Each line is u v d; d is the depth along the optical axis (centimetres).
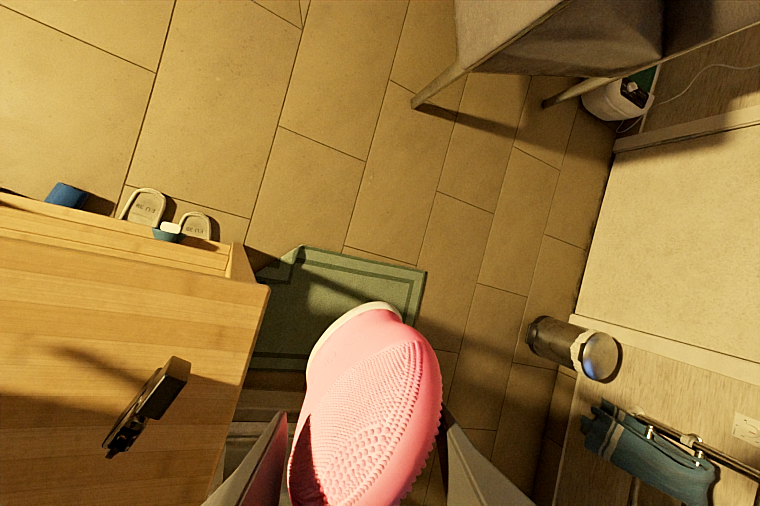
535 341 148.7
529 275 150.5
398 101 118.0
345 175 111.8
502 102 137.1
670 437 115.4
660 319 133.5
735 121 130.0
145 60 88.3
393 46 115.8
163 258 51.8
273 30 99.9
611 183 164.0
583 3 85.1
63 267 22.5
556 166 152.4
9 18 79.1
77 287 22.8
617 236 155.0
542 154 148.4
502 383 148.0
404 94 118.8
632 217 151.7
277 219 103.7
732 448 110.9
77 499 23.8
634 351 137.8
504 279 144.6
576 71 103.5
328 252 110.3
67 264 22.5
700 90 143.5
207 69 93.8
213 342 26.3
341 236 112.7
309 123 105.8
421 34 119.9
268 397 101.7
